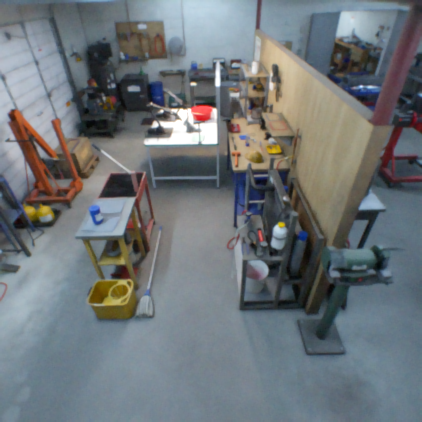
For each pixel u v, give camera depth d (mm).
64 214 4058
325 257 1897
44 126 4958
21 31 4410
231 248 3297
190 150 5561
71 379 2324
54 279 3140
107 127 6131
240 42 6948
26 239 3665
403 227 3658
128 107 7342
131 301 2711
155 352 2479
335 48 10809
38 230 3799
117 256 2821
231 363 2390
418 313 2706
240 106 5183
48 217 3858
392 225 3693
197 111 4843
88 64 6964
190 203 4186
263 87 4580
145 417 2104
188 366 2380
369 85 5722
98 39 6869
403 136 5815
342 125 1892
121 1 6403
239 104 5160
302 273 2833
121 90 7628
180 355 2453
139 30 6746
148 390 2245
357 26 10309
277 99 3666
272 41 3998
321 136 2253
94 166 5117
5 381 2325
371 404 2132
